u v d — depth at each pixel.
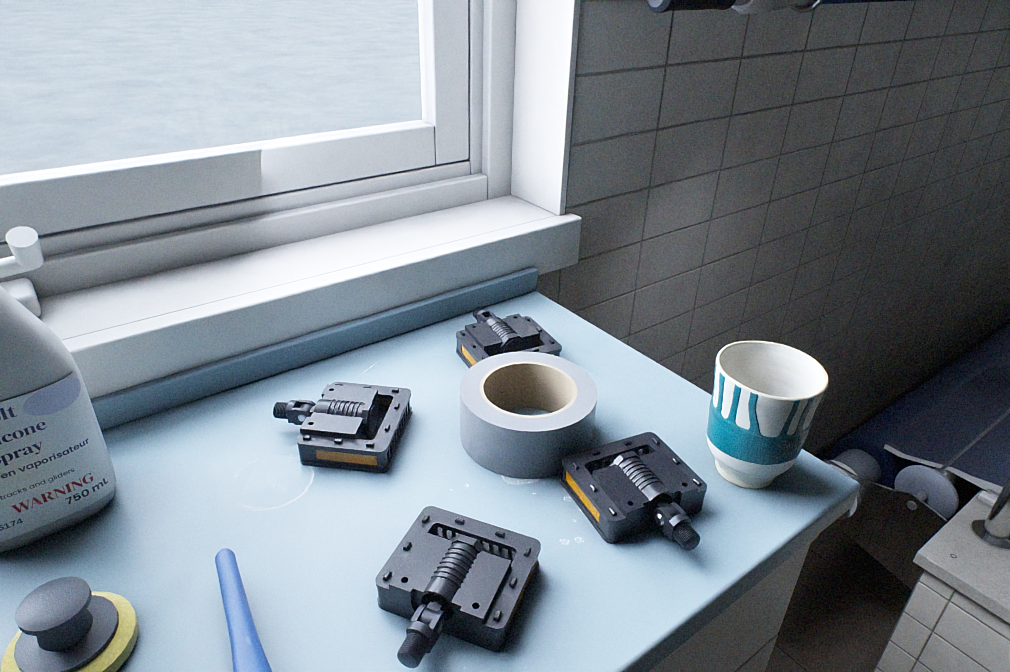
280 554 0.462
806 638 1.428
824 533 1.688
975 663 1.090
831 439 1.825
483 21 0.784
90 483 0.470
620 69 0.796
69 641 0.375
